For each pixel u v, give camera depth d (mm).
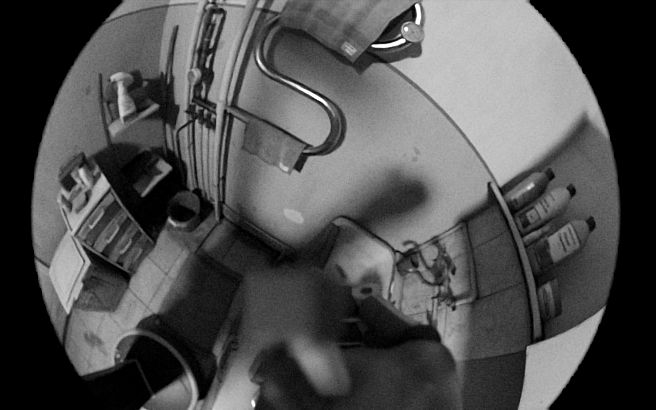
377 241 849
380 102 457
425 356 50
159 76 502
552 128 200
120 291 563
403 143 527
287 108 561
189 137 735
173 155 983
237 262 1214
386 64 363
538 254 220
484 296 390
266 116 605
